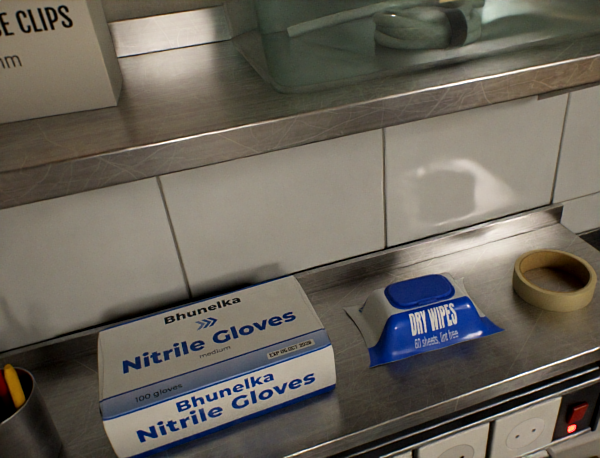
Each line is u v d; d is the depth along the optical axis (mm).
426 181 671
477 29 409
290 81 381
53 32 335
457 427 556
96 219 559
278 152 587
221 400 497
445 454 568
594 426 644
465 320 586
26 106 353
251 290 590
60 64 345
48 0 325
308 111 331
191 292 641
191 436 506
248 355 509
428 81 358
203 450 502
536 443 620
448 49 397
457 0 422
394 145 630
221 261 633
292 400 532
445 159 664
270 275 666
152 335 543
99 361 519
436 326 580
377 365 569
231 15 487
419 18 394
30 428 466
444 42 394
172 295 635
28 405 461
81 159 300
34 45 336
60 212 544
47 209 538
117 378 498
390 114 348
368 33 476
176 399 478
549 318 607
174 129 323
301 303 565
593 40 404
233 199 598
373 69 389
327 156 609
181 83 398
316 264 681
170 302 639
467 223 729
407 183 664
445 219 713
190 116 339
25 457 470
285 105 342
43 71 345
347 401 535
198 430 505
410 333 574
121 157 307
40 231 547
